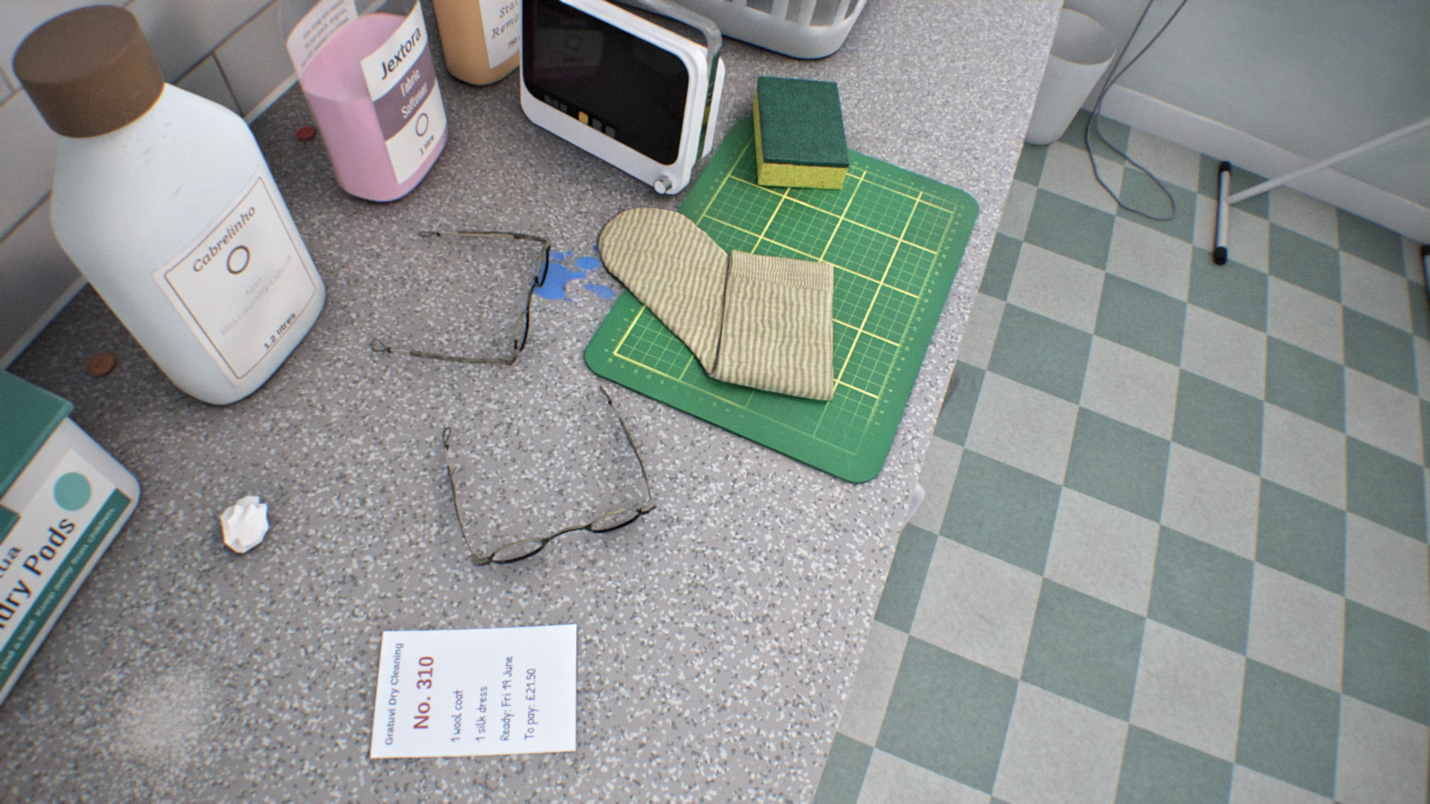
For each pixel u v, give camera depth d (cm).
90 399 53.1
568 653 47.3
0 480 38.7
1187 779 131.5
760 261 63.3
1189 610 147.7
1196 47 196.3
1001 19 84.4
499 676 46.4
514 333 58.8
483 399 55.7
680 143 62.4
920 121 74.5
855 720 133.3
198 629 46.1
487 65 70.3
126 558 47.8
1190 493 160.8
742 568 51.0
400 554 49.6
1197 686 140.1
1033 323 180.2
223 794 41.6
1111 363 176.2
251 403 54.1
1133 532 155.3
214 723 43.5
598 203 66.0
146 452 51.5
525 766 44.0
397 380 56.0
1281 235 203.0
